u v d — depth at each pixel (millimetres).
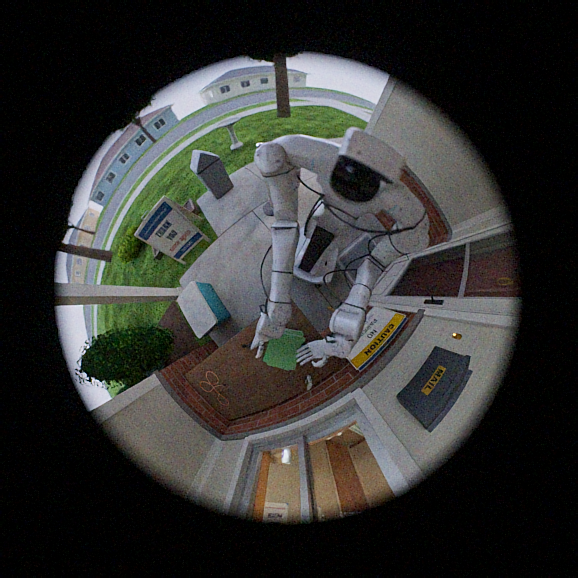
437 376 151
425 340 348
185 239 1165
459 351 141
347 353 310
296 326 685
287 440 369
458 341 168
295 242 406
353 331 296
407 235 216
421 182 500
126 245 1029
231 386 668
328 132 1573
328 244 616
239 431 509
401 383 301
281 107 1227
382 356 516
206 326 1062
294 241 396
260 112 1687
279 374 673
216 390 666
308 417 441
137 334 689
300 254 975
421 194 603
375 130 416
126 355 422
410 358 359
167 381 502
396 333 531
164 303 1430
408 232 208
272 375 673
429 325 379
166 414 293
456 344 171
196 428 382
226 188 1413
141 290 701
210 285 1405
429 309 426
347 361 705
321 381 693
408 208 165
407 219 187
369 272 413
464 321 175
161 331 1116
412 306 579
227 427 582
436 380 144
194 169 822
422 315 453
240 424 592
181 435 246
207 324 1063
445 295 360
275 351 619
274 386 669
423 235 181
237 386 669
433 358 213
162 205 653
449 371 119
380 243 359
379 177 141
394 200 172
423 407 116
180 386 575
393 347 485
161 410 286
